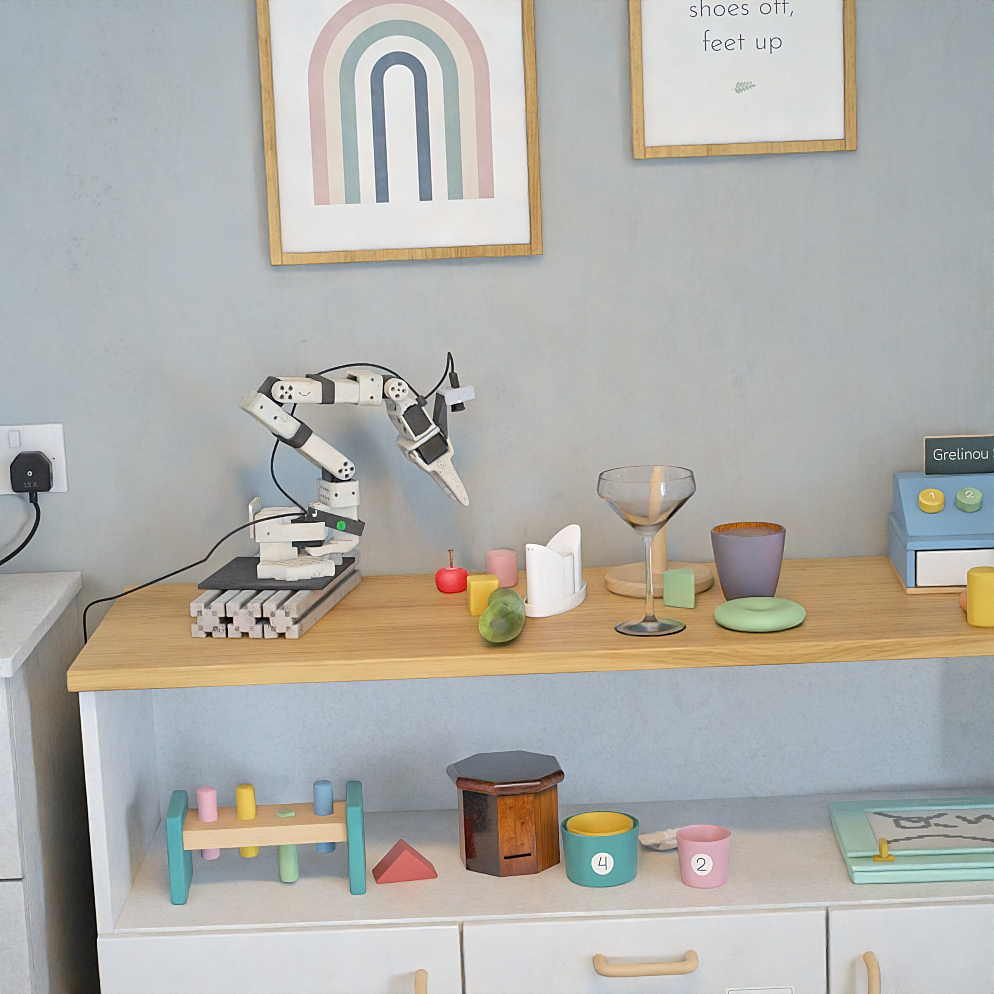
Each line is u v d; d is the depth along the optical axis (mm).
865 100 2720
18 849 2443
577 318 2768
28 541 2791
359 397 2595
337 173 2718
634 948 2475
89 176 2734
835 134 2712
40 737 2570
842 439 2797
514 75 2698
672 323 2769
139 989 2482
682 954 2476
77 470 2800
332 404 2786
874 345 2775
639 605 2595
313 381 2574
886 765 2844
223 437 2793
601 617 2546
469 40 2690
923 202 2743
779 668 2820
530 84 2694
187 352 2774
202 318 2766
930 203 2743
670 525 2816
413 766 2841
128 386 2781
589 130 2726
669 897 2520
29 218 2743
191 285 2759
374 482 2805
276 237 2726
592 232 2748
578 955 2476
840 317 2769
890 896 2495
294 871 2597
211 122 2722
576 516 2814
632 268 2757
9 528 2814
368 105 2704
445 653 2417
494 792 2576
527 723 2832
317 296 2762
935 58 2711
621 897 2526
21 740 2470
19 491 2775
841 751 2840
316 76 2697
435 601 2655
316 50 2691
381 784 2846
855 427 2794
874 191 2740
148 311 2764
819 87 2701
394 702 2826
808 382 2783
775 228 2748
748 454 2800
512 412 2789
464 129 2709
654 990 2484
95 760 2454
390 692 2823
